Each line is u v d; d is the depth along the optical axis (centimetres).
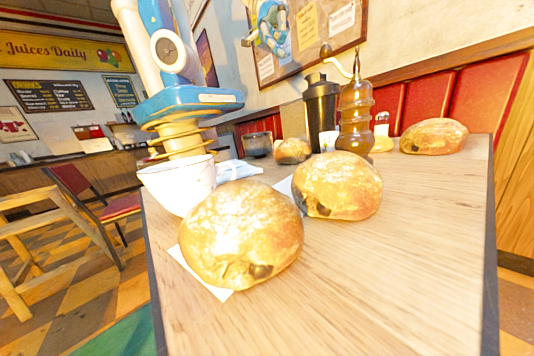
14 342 85.7
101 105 348.3
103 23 328.0
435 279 9.6
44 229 229.8
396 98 80.2
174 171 16.9
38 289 119.7
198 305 10.5
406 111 78.9
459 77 64.3
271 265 10.5
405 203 17.3
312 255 12.8
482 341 6.9
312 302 9.5
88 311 95.8
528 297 68.1
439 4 67.1
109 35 336.0
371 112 89.9
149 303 42.5
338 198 14.8
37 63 289.3
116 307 95.3
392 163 29.8
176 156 69.5
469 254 10.7
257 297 10.3
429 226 13.7
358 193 14.4
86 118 338.7
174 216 23.7
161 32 48.2
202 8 181.5
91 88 334.9
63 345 80.3
